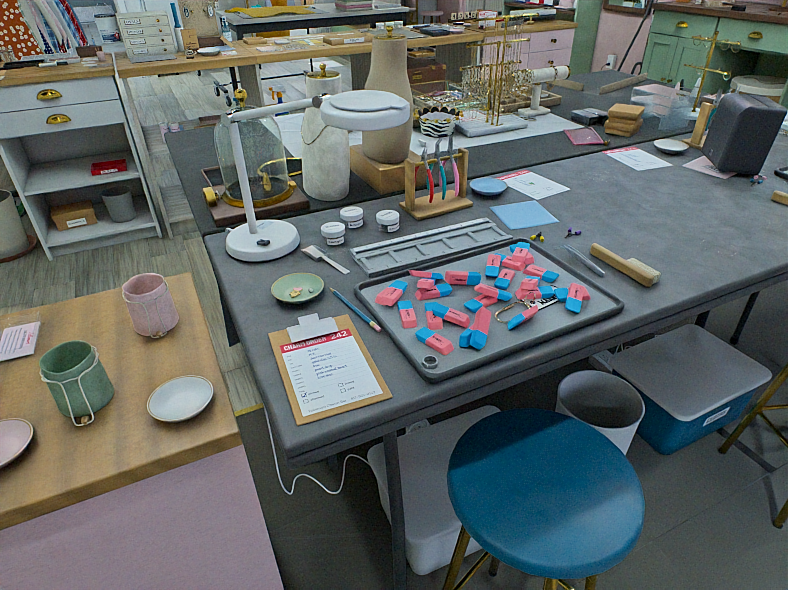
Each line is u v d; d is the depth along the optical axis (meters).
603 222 1.072
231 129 0.891
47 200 3.049
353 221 1.081
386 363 0.730
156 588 0.794
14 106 2.379
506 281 0.871
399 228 1.066
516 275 0.904
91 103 2.501
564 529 0.790
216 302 2.447
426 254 0.957
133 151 2.702
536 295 0.836
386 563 1.416
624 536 0.779
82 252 2.864
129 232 2.937
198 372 0.780
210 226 1.090
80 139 2.966
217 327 2.289
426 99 1.862
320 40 3.022
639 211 1.111
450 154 1.091
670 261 0.941
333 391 0.682
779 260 0.938
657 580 1.366
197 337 0.848
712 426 1.722
